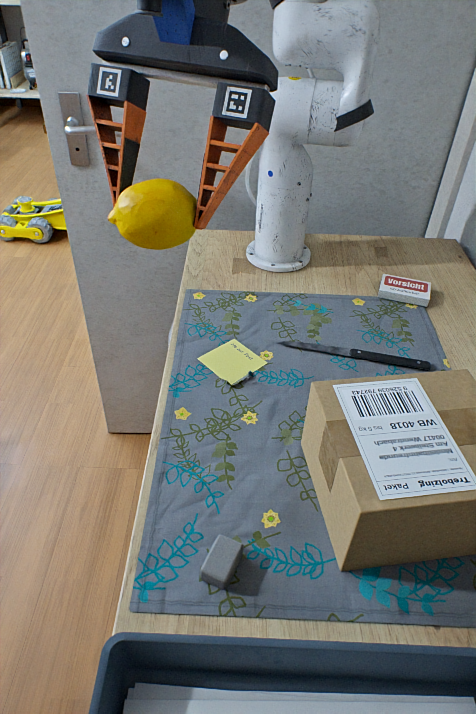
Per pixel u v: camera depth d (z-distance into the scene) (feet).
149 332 4.839
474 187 3.420
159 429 2.194
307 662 1.435
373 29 2.391
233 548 1.711
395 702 1.434
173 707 1.411
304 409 2.298
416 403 1.834
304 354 2.583
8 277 8.164
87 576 4.568
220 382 2.414
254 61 1.119
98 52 1.234
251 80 1.170
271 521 1.873
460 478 1.595
